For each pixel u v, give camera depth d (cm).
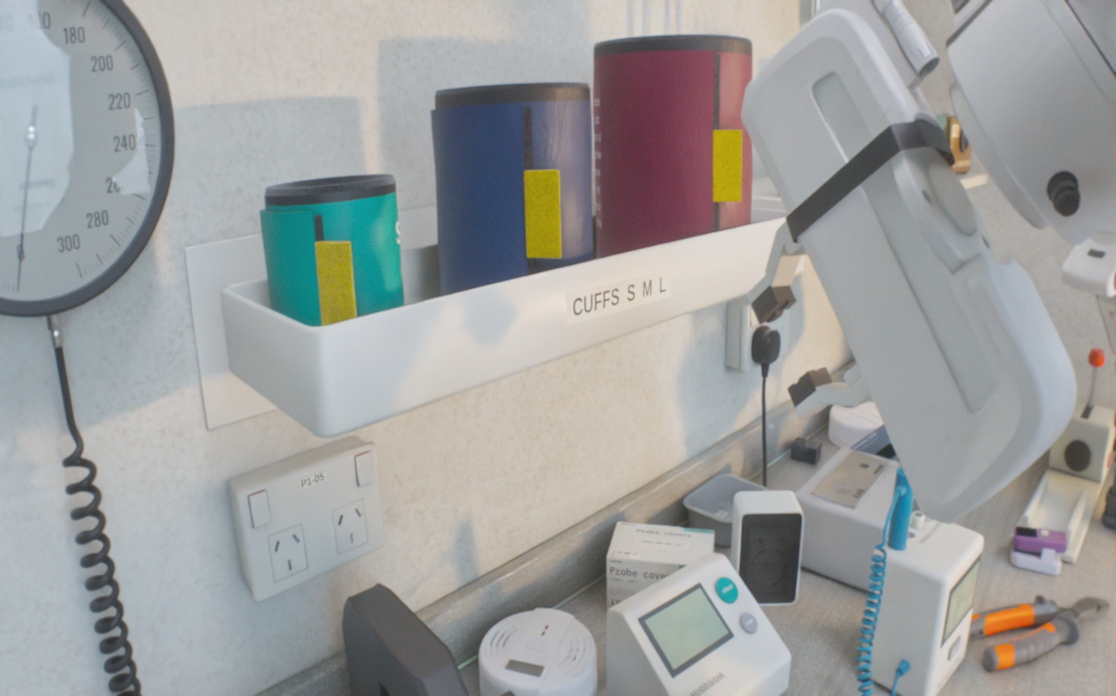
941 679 58.7
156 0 42.9
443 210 45.9
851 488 78.2
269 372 36.9
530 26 64.5
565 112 43.7
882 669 60.6
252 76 48.3
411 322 35.2
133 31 37.0
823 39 31.4
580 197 45.8
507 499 71.3
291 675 57.2
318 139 52.5
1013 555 75.5
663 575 72.0
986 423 26.8
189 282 47.3
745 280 55.4
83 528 44.5
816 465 102.7
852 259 31.3
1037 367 24.6
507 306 39.3
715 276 52.4
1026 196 23.5
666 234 53.7
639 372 82.5
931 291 28.6
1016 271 27.7
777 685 60.7
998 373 26.2
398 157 57.4
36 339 41.0
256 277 50.6
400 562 63.4
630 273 45.8
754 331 92.1
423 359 36.0
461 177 43.9
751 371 99.8
